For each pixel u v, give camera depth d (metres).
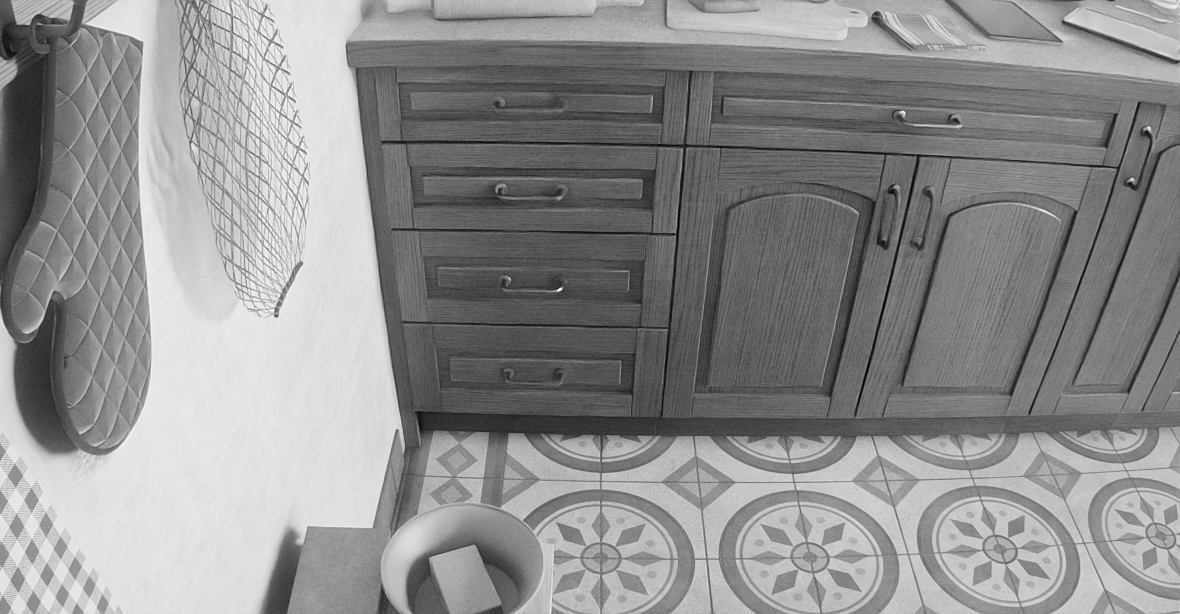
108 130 0.558
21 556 0.442
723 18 1.399
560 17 1.441
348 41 1.355
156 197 0.743
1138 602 1.523
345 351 1.408
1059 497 1.766
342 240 1.379
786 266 1.600
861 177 1.491
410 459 1.873
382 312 1.673
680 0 1.472
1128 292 1.619
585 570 1.642
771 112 1.431
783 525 1.731
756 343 1.702
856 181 1.496
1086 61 1.384
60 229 0.505
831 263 1.595
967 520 1.727
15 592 0.432
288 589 1.104
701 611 1.565
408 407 1.834
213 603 0.857
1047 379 1.746
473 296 1.661
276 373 1.077
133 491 0.698
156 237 0.746
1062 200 1.503
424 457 1.877
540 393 1.783
